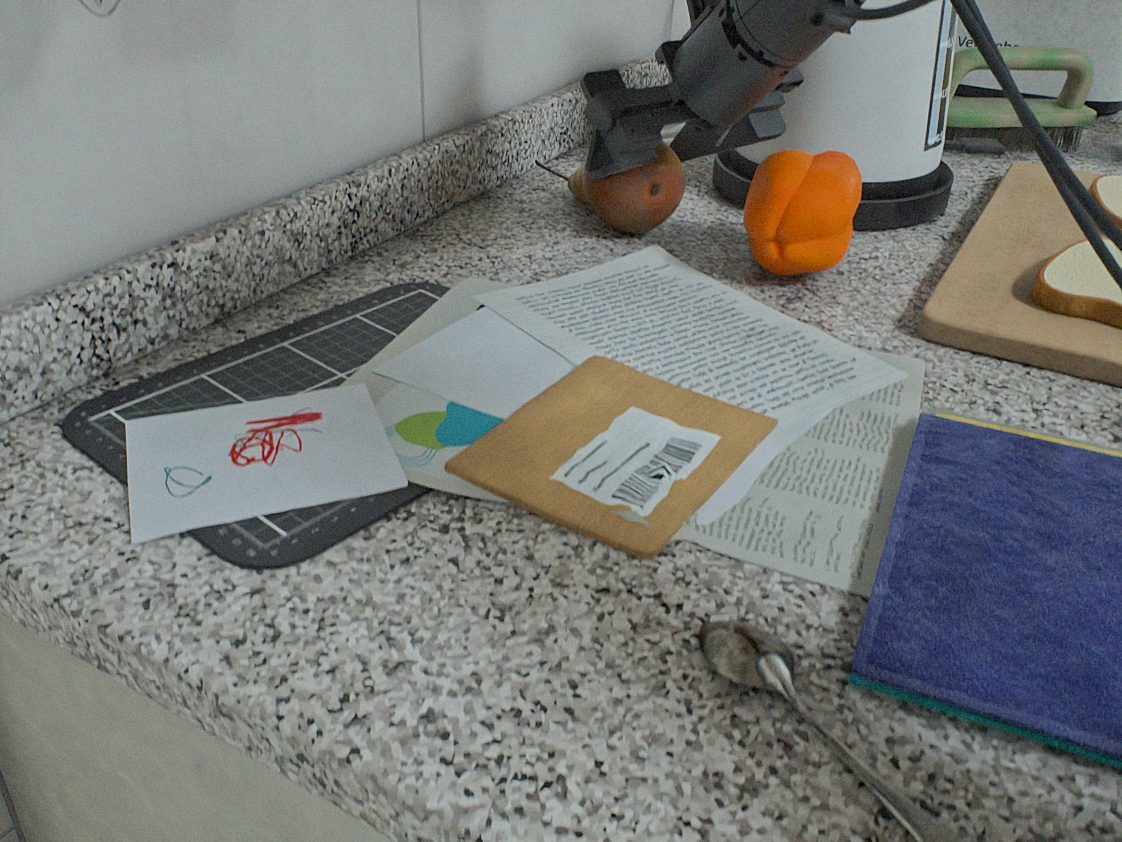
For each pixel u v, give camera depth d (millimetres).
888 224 745
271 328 590
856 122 719
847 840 313
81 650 401
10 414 497
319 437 486
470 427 499
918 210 749
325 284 643
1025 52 878
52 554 416
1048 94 1021
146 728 451
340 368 547
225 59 567
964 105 907
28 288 506
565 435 491
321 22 620
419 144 728
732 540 435
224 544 420
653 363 562
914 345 594
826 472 480
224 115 578
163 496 445
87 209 521
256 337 574
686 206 781
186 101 553
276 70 601
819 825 318
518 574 413
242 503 442
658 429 499
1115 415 533
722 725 350
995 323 585
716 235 732
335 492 451
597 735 345
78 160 509
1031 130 475
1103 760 341
